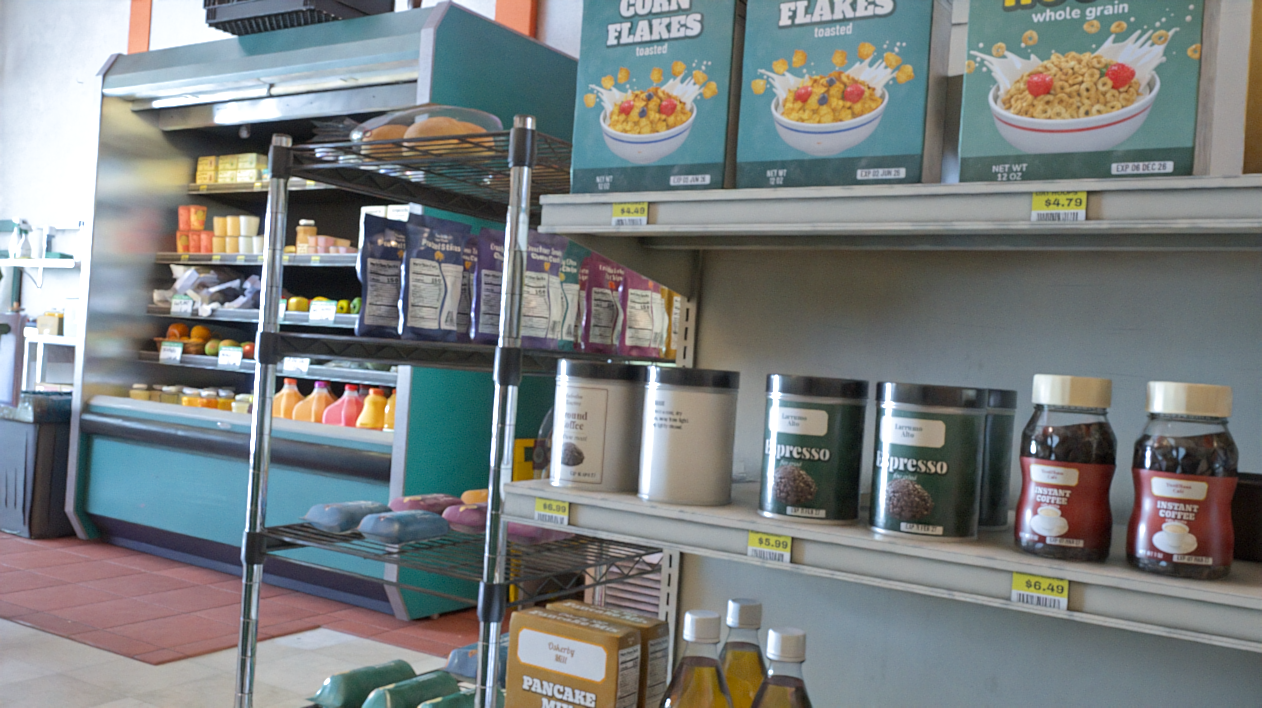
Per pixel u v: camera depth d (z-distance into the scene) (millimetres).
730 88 1112
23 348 3408
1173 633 824
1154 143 898
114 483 4585
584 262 2044
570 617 1164
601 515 1111
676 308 2026
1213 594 811
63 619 3504
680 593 1481
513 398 1289
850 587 1353
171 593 3947
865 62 1034
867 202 1003
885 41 1024
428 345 1364
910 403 966
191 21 6147
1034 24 953
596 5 1201
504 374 1281
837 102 1048
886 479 983
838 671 1357
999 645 1255
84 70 6698
